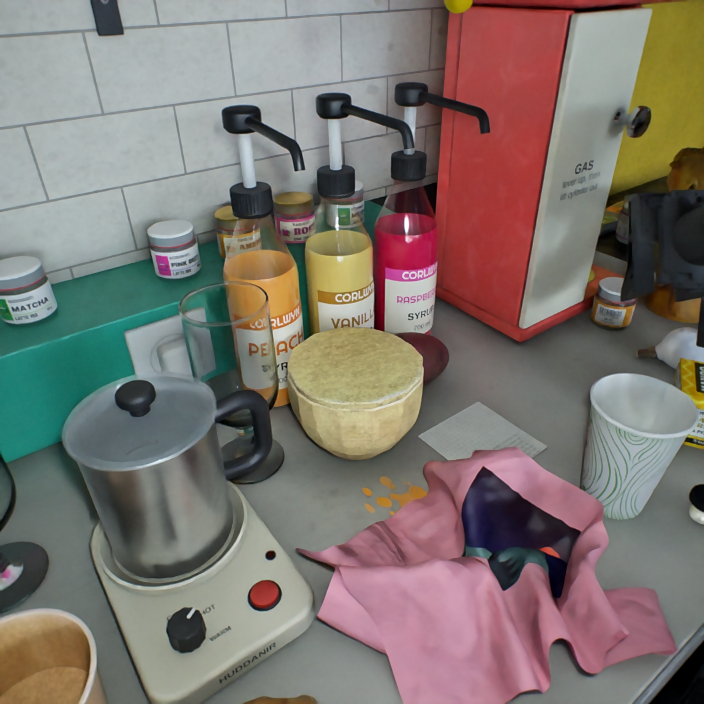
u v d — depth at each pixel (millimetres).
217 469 411
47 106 549
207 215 698
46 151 566
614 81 586
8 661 369
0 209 564
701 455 553
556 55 542
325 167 568
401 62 765
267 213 524
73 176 590
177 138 635
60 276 627
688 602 426
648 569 449
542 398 630
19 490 529
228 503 442
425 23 760
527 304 681
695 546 467
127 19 556
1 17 500
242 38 629
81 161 588
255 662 384
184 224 622
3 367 515
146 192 642
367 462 552
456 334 743
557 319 738
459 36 627
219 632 385
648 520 489
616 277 751
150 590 406
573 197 635
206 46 610
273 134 435
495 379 660
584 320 767
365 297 613
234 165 689
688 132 1326
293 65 677
